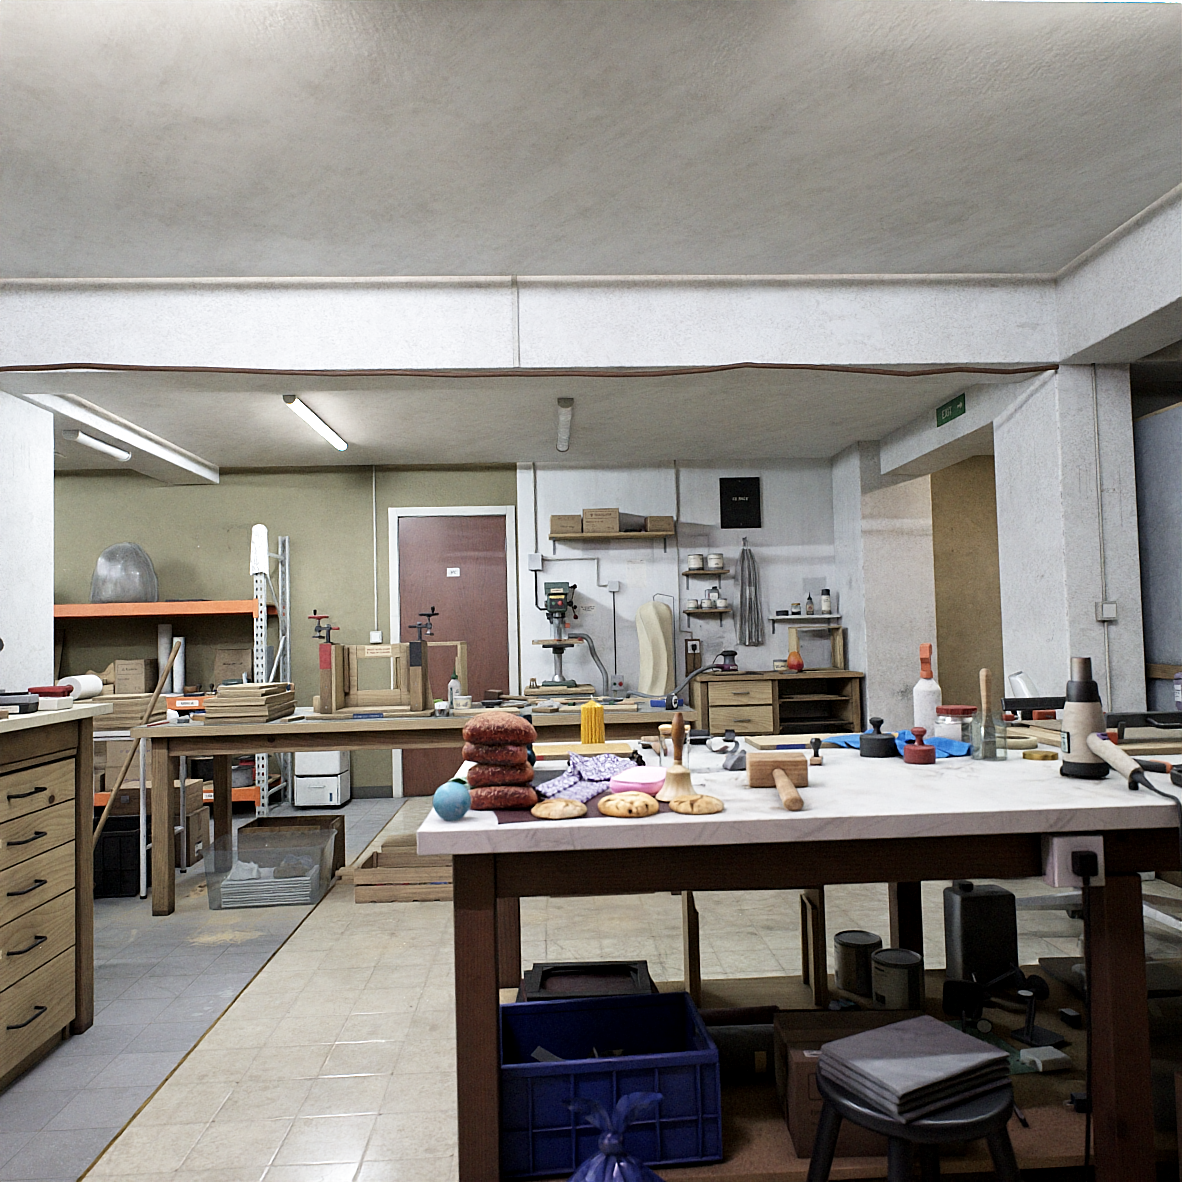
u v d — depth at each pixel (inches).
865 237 143.12
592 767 76.34
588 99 104.20
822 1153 57.84
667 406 202.89
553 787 69.94
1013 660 177.09
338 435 223.45
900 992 87.27
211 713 152.76
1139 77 102.66
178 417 201.62
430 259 147.27
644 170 120.57
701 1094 64.07
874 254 149.76
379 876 156.28
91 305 151.14
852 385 189.15
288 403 185.31
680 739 66.01
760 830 58.88
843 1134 64.41
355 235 137.81
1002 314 159.05
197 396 184.83
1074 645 158.32
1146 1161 61.22
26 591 166.26
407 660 165.67
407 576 261.31
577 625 263.11
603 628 263.45
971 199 131.19
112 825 178.28
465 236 139.12
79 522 257.21
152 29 90.46
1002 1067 54.53
